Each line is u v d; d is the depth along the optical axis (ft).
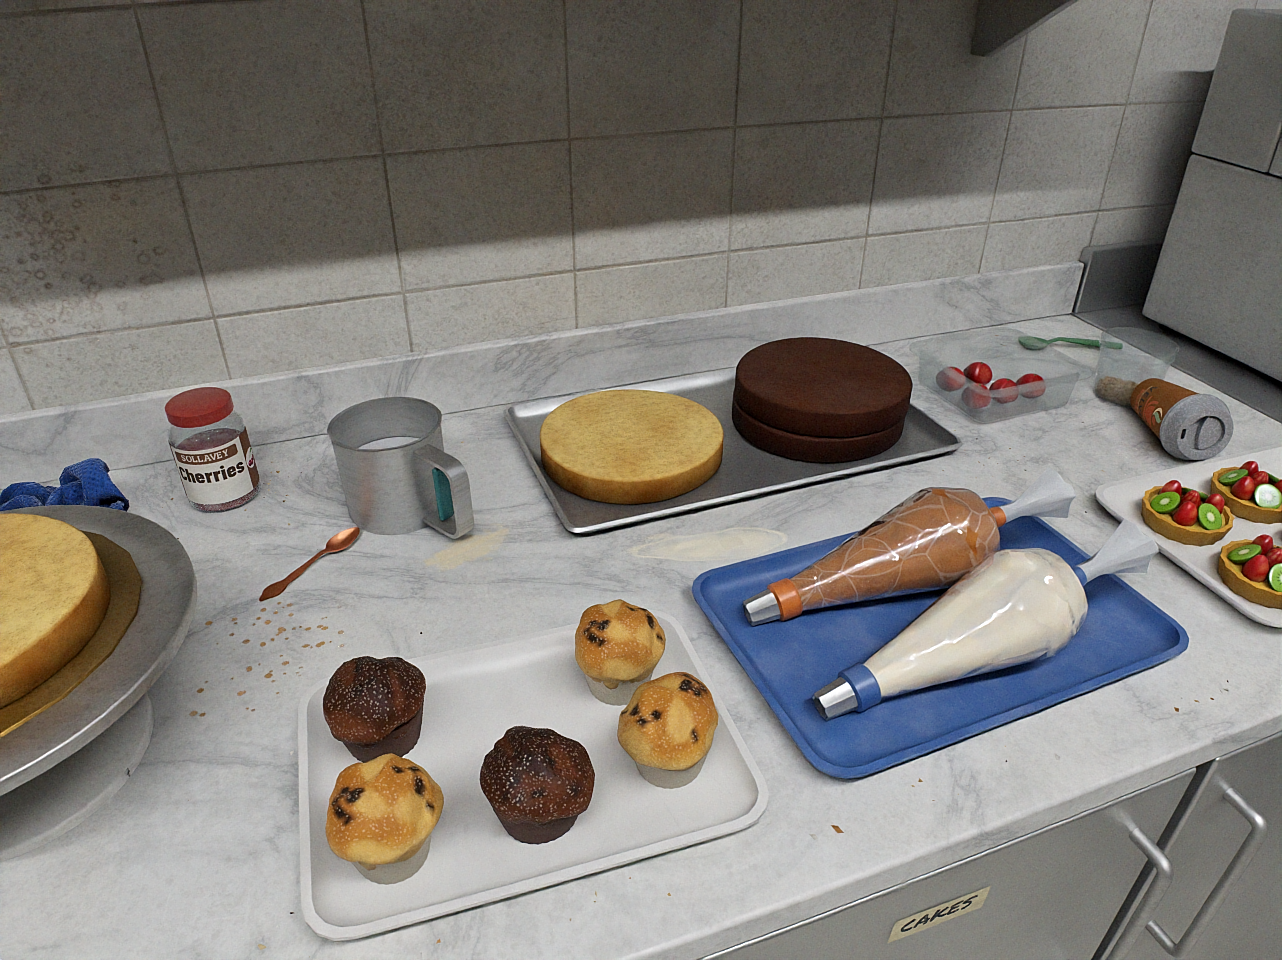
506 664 2.292
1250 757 2.288
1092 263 4.219
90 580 1.827
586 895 1.765
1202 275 3.880
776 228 3.612
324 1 2.654
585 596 2.547
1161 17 3.714
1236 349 3.793
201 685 2.244
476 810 1.924
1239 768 2.300
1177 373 3.797
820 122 3.434
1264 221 3.558
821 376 3.260
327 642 2.382
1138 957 2.878
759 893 1.769
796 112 3.378
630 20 2.994
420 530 2.816
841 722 2.136
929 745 2.012
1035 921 2.344
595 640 2.079
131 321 2.938
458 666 2.266
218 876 1.790
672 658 2.309
